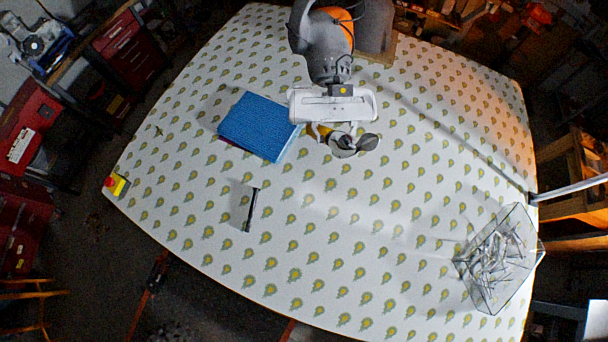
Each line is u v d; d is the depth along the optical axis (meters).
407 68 0.845
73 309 0.863
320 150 0.678
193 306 0.676
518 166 0.619
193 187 0.624
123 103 1.580
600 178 0.285
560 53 1.328
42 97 0.877
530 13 1.029
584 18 0.902
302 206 0.597
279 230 0.566
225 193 0.617
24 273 0.756
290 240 0.553
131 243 1.203
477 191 0.590
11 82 0.791
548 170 1.363
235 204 0.601
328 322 0.442
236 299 0.703
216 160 0.667
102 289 1.002
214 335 0.620
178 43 1.977
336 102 0.448
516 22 1.435
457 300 0.437
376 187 0.617
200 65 0.880
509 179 0.599
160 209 0.587
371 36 0.799
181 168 0.654
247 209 0.594
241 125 0.694
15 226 0.737
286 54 0.888
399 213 0.577
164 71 2.003
